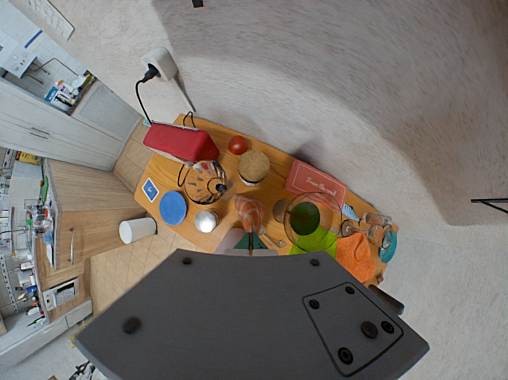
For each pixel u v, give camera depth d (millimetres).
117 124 957
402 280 262
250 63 127
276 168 329
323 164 309
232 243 181
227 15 62
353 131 152
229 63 136
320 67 92
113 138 985
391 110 79
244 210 214
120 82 239
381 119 99
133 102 414
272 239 302
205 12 58
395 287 276
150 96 312
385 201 257
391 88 60
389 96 68
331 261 55
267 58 110
